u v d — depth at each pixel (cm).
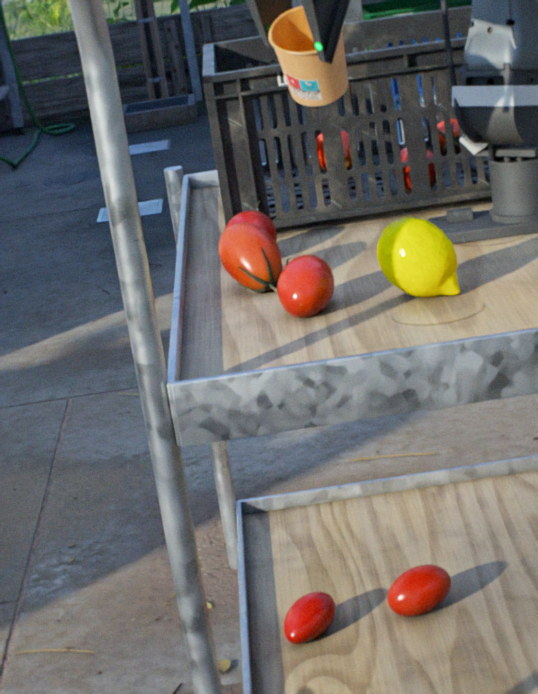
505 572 177.6
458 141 178.8
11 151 652.2
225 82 157.6
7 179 589.1
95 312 388.8
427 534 190.4
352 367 115.1
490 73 144.1
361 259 148.4
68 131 678.6
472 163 173.0
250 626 174.3
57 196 541.3
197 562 120.0
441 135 178.9
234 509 202.6
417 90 158.5
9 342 374.5
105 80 108.6
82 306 396.1
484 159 177.1
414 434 279.3
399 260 130.5
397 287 132.9
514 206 148.5
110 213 111.7
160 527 256.3
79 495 274.5
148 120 650.6
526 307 126.5
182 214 170.2
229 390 115.3
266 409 115.8
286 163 160.2
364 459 271.5
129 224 111.6
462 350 115.0
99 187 545.4
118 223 111.6
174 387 115.0
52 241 473.8
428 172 161.0
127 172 110.9
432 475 203.8
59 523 263.8
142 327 113.8
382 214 162.6
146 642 218.5
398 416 289.0
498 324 123.4
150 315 113.9
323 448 279.3
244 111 158.5
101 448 295.7
